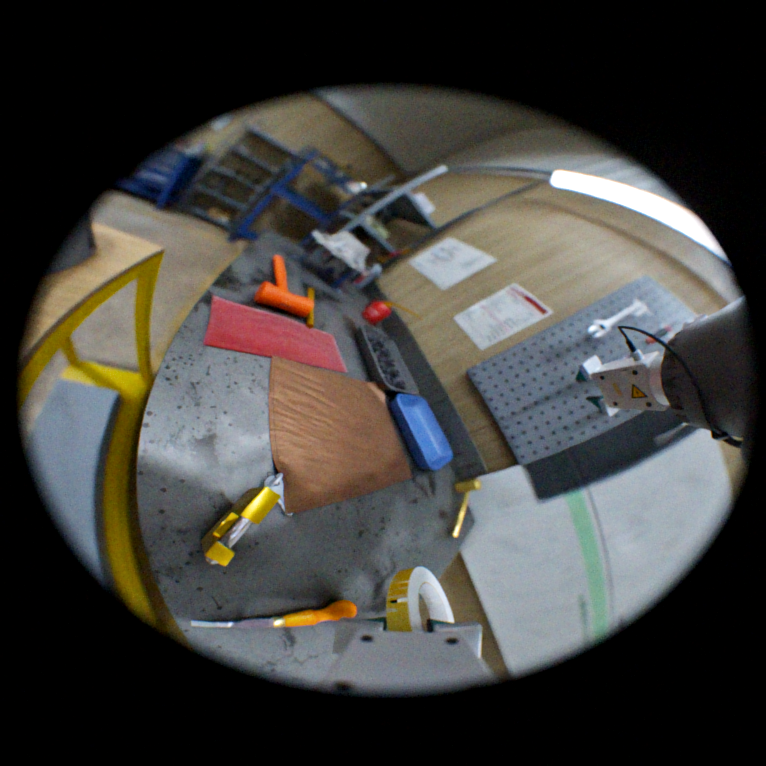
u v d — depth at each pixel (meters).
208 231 1.216
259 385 0.247
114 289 0.114
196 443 0.142
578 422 0.380
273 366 0.284
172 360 0.154
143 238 0.519
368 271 0.698
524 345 0.511
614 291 0.327
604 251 0.345
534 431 0.450
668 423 0.208
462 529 0.394
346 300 0.744
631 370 0.106
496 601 0.293
